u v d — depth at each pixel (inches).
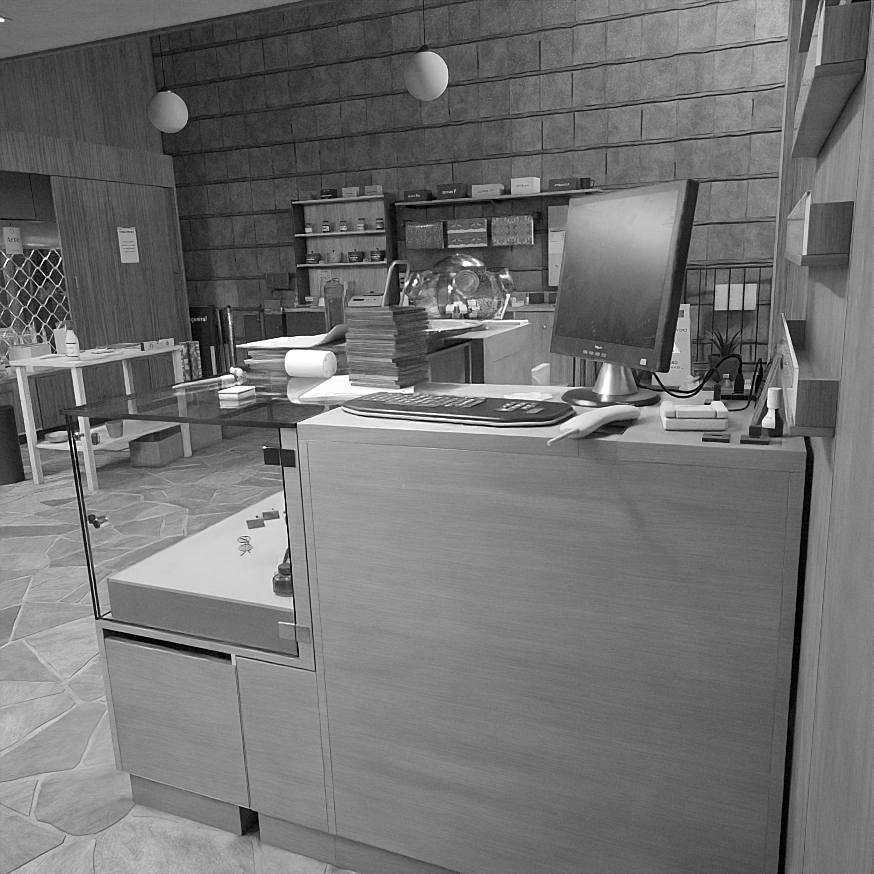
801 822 38.69
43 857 68.12
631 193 56.35
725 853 50.33
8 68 245.56
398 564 55.46
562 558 50.29
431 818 59.39
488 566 52.59
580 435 47.57
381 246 279.15
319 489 56.76
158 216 279.84
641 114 236.95
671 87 231.68
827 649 30.86
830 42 29.68
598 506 48.54
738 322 238.60
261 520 82.78
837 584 28.64
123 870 66.13
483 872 58.54
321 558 58.09
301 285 289.57
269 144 289.41
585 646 51.03
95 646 105.76
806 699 39.44
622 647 50.00
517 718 54.35
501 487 50.90
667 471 46.34
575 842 54.70
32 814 73.57
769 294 233.44
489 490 51.30
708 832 50.48
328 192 275.98
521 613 52.38
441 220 261.72
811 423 32.87
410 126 266.49
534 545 50.88
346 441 54.91
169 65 299.10
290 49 277.72
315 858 66.40
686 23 226.53
